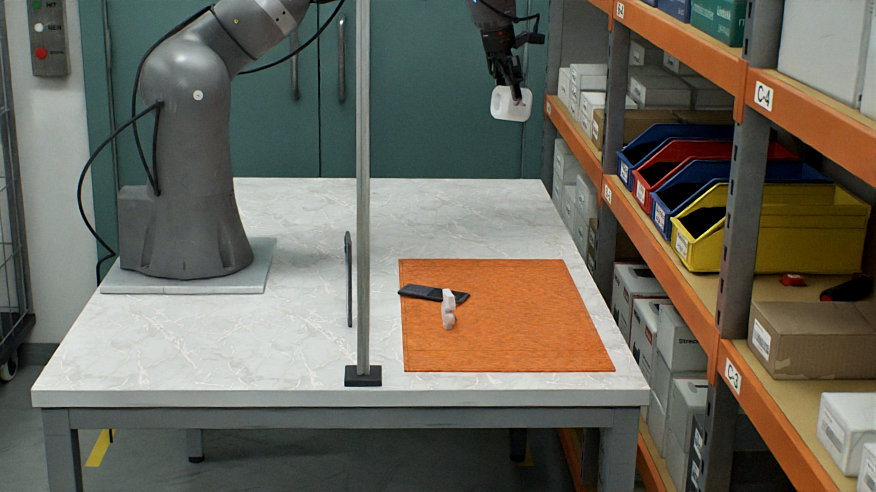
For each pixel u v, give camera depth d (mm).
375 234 2588
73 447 1849
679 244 2036
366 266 1784
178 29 2284
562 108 3323
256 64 3575
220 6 2217
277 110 3623
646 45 3311
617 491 1906
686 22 2016
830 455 1351
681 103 2922
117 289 2199
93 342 1977
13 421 3464
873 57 1238
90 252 3746
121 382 1826
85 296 3794
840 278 1958
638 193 2365
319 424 1844
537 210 2793
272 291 2230
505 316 2116
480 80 3616
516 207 2814
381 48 3573
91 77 3531
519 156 3698
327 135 3654
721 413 1734
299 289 2243
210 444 3350
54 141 3626
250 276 2263
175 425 1835
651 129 2540
